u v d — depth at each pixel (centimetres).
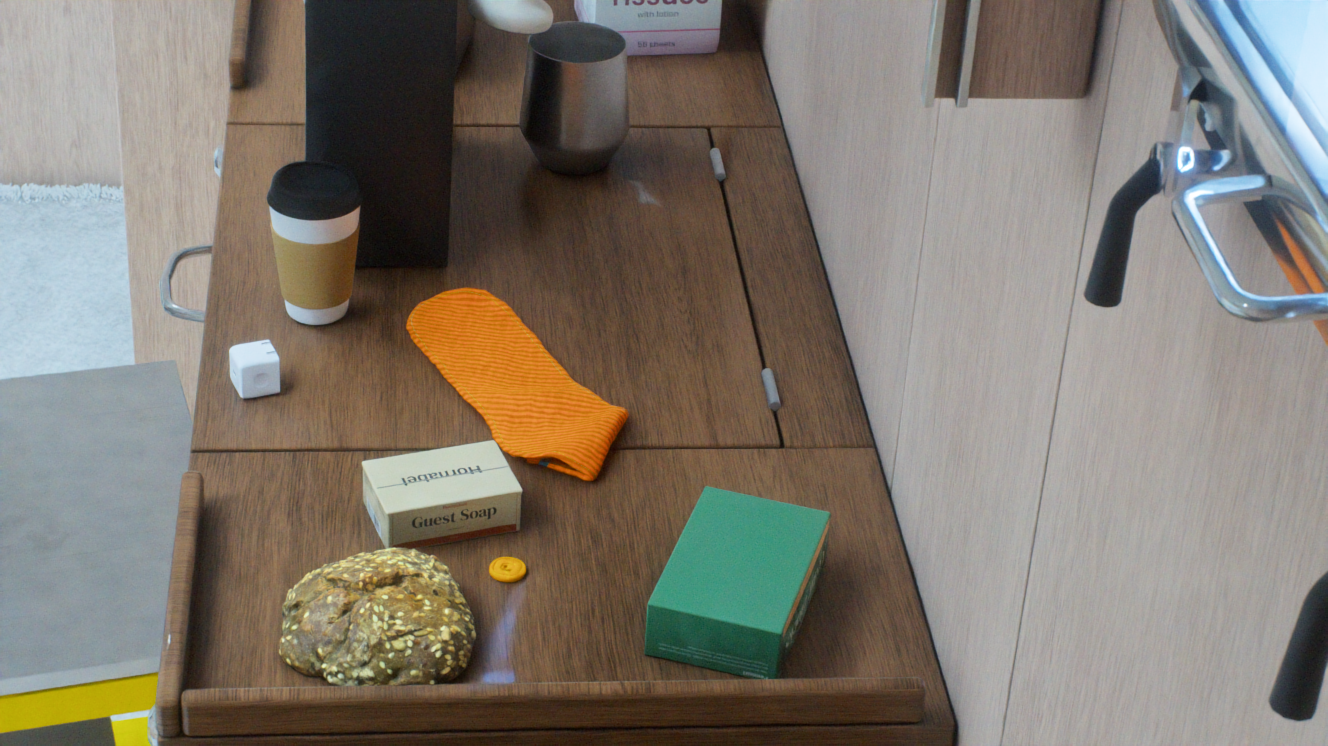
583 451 168.8
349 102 183.2
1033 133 132.4
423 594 151.9
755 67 223.3
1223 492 102.7
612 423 172.1
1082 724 123.6
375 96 183.1
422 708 145.5
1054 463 128.4
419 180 187.2
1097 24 120.5
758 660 151.3
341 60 181.4
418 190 187.6
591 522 164.9
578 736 147.7
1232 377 101.5
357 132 184.5
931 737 150.0
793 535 157.9
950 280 151.8
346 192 178.1
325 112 183.4
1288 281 95.3
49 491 196.1
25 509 194.0
